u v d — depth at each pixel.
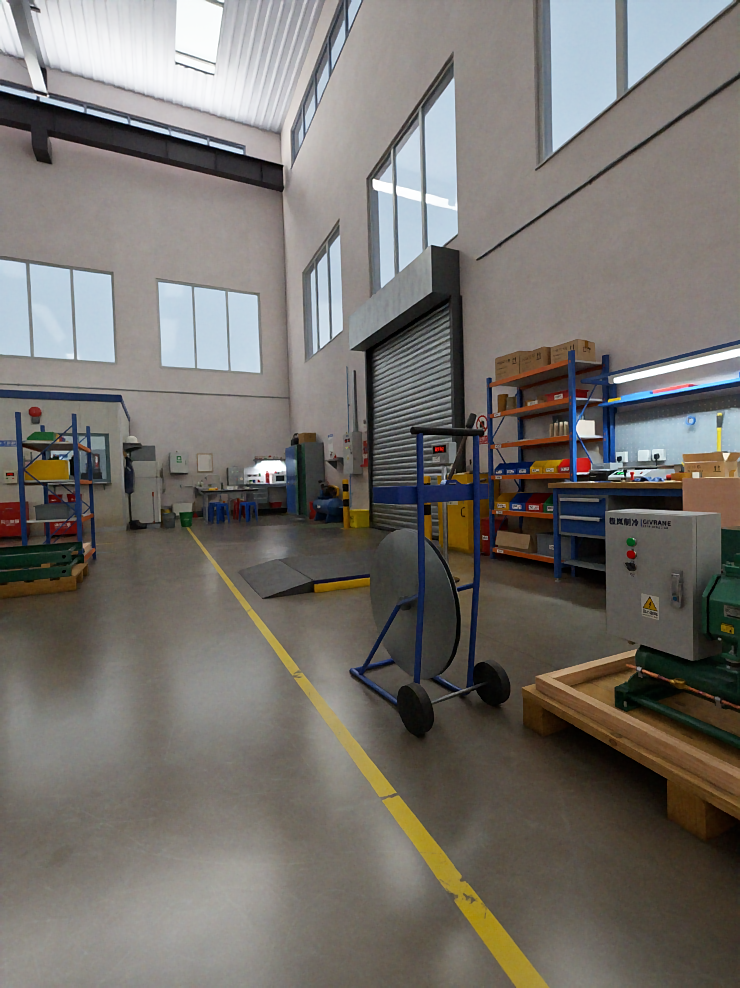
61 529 8.433
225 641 2.548
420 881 0.994
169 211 12.160
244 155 12.483
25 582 3.810
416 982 0.795
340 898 0.959
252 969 0.824
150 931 0.899
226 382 12.836
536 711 1.546
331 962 0.832
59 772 1.413
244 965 0.831
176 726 1.663
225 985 0.799
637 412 3.785
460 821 1.164
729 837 1.089
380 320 7.104
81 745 1.558
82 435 8.873
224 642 2.532
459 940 0.865
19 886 1.010
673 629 1.370
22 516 4.470
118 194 11.662
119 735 1.614
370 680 1.946
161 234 12.089
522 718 1.649
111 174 11.590
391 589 1.988
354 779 1.339
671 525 1.363
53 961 0.848
